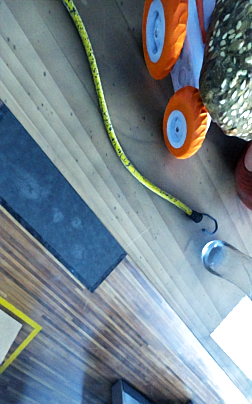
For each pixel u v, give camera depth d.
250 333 0.300
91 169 0.173
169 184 0.196
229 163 0.206
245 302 0.276
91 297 1.188
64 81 0.150
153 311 1.342
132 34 0.152
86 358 1.317
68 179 0.172
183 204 0.195
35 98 0.149
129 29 0.150
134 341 1.379
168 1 0.105
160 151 0.184
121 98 0.163
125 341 1.359
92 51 0.144
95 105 0.160
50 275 1.082
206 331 0.274
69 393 1.371
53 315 1.159
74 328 1.223
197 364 1.629
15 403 1.280
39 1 0.133
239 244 0.242
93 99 0.158
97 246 1.096
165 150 0.185
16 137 0.854
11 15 0.132
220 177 0.208
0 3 0.129
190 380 1.669
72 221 1.020
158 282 0.228
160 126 0.177
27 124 0.152
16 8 0.132
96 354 1.328
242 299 0.273
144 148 0.179
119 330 1.317
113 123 0.167
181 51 0.130
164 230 0.210
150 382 1.549
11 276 1.030
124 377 1.460
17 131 0.848
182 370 1.603
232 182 0.213
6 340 0.973
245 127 0.115
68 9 0.135
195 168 0.198
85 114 0.160
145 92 0.166
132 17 0.149
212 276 0.246
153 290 1.289
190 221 0.215
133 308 1.292
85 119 0.161
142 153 0.180
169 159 0.188
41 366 1.245
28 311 1.112
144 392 1.566
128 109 0.167
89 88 0.155
